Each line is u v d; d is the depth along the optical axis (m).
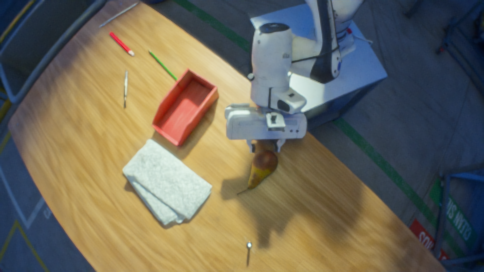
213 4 1.869
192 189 0.715
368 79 0.962
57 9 1.284
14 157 1.642
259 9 1.852
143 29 0.856
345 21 0.706
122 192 0.739
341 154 1.617
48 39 1.383
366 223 0.709
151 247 0.705
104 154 0.764
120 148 0.767
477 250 1.400
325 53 0.519
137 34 0.853
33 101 0.813
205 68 0.816
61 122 0.790
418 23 1.852
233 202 0.731
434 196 1.534
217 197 0.735
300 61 0.563
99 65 0.831
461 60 1.780
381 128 1.648
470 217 1.475
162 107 0.737
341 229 0.708
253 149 0.677
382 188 1.564
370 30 1.816
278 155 0.757
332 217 0.716
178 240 0.710
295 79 0.963
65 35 1.044
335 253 0.693
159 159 0.724
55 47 1.032
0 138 1.682
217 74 0.811
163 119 0.778
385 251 0.686
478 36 1.702
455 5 1.949
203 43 1.792
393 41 1.798
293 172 0.746
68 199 0.734
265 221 0.719
